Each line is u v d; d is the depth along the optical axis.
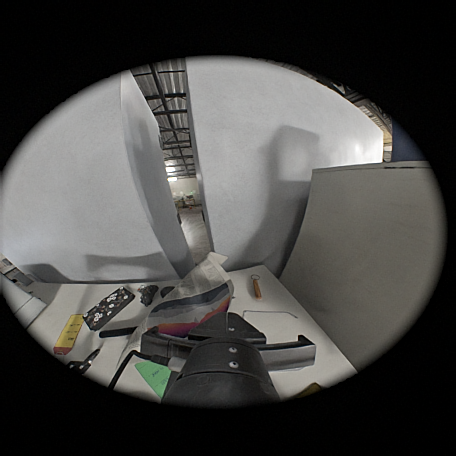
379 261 0.107
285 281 0.418
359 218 0.140
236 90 0.111
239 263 0.426
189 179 9.624
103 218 0.232
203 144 0.192
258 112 0.155
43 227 0.180
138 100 0.136
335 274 0.201
